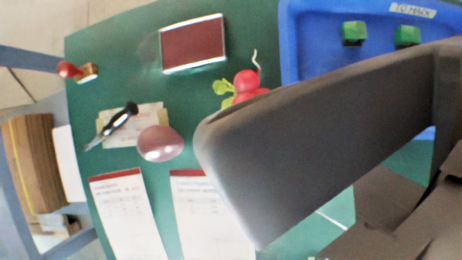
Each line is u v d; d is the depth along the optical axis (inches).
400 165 13.87
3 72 29.02
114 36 10.03
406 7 9.95
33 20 26.43
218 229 14.69
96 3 28.68
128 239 14.72
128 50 10.50
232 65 11.49
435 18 10.47
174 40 10.29
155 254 15.21
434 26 10.88
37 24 27.10
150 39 10.46
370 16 10.74
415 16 10.57
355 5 10.15
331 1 9.90
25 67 8.93
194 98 11.97
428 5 9.57
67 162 19.71
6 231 9.18
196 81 11.64
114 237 14.63
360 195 5.17
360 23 9.76
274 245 15.33
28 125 16.07
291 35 10.47
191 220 14.40
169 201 13.97
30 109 18.68
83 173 12.87
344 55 11.52
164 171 13.29
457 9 9.56
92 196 13.51
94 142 12.02
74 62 10.15
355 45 10.84
